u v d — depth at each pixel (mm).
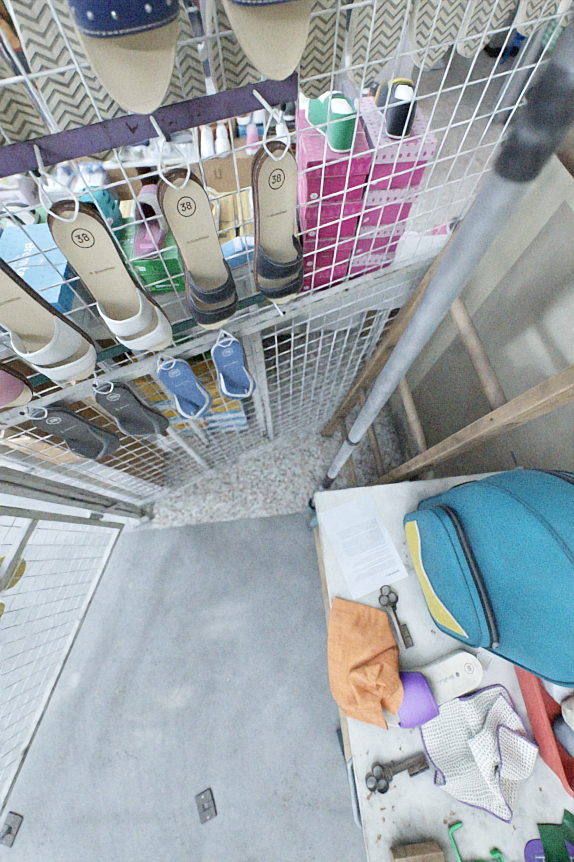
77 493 1005
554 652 402
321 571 1196
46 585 1404
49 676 1273
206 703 1231
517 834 556
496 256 845
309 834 1086
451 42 414
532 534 413
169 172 351
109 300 444
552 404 467
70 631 1333
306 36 301
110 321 421
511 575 455
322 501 791
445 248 636
